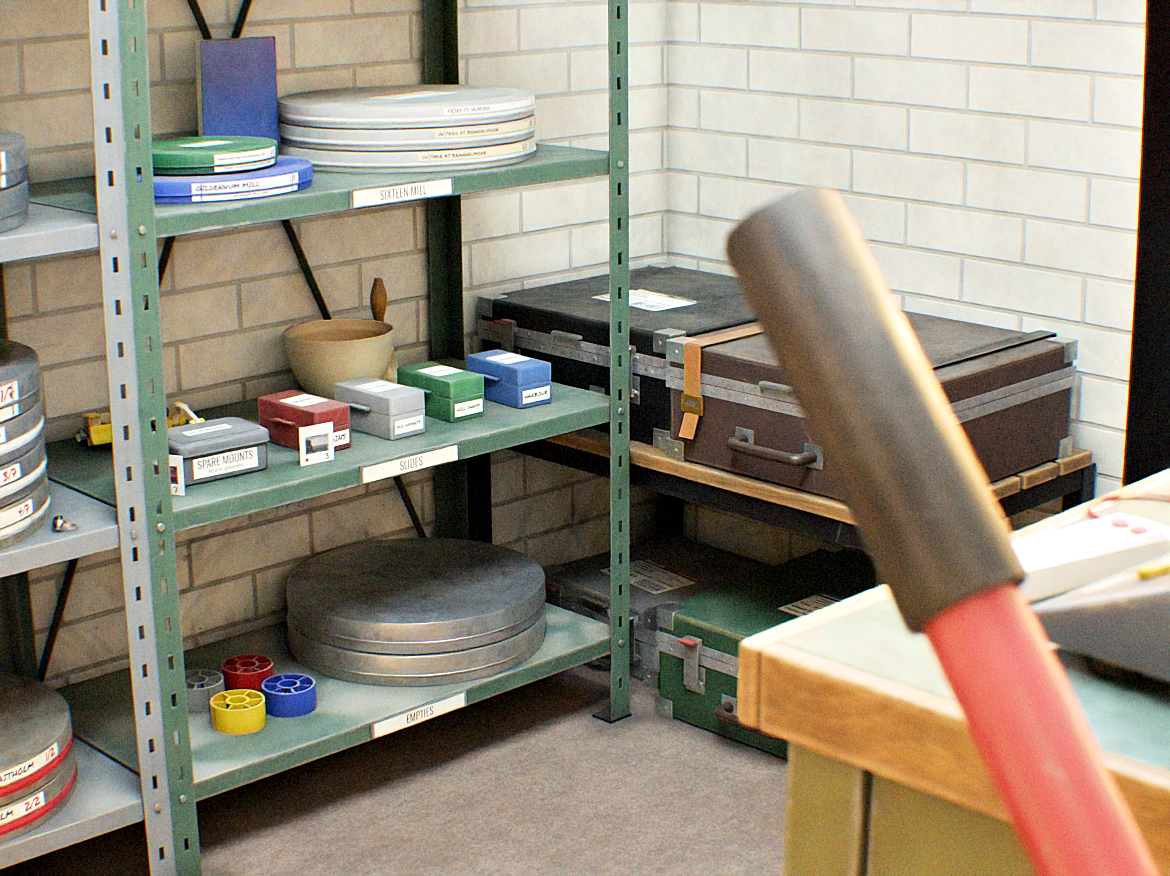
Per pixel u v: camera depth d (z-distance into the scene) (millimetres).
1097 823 411
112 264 2179
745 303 3028
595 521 3429
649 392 2853
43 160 2547
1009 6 2807
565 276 3267
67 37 2536
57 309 2606
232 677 2666
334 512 3014
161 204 2297
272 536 2938
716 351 2704
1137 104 2680
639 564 3260
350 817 2614
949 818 734
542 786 2708
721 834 2555
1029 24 2787
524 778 2734
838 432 447
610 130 2690
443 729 2904
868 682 736
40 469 2237
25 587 2633
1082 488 2820
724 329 2839
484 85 3064
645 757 2799
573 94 3202
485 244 3129
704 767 2762
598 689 3051
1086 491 2828
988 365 2605
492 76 3072
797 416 2614
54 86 2537
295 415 2552
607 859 2491
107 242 2169
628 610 2901
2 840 2223
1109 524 873
